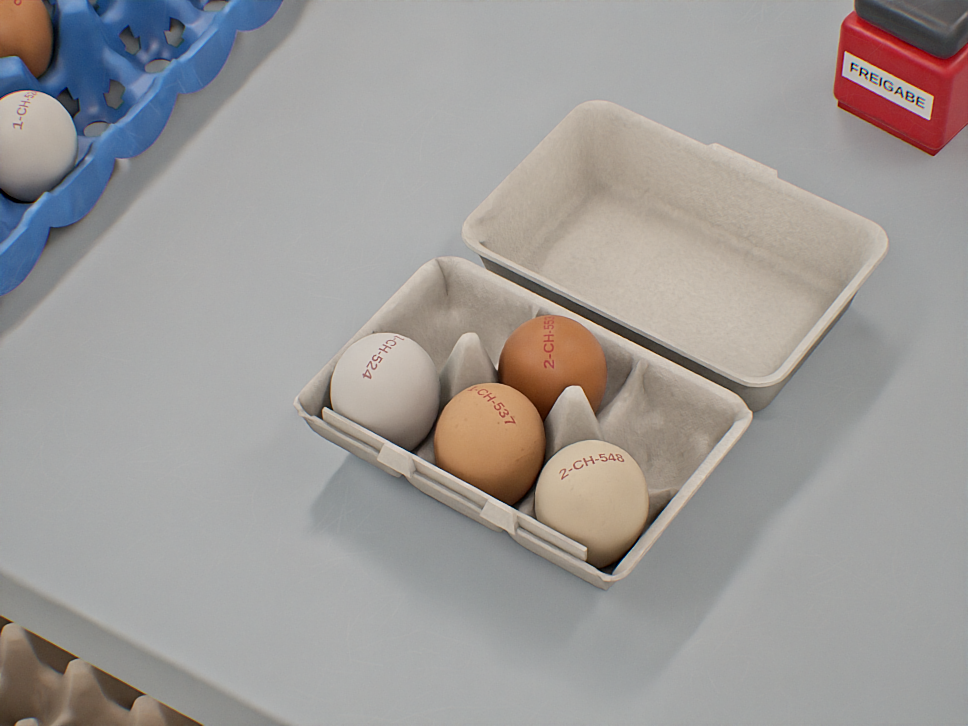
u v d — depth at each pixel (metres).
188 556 1.002
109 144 1.116
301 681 0.962
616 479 0.952
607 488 0.949
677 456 1.024
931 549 0.999
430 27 1.203
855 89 1.144
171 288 1.095
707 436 1.017
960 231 1.111
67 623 0.995
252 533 1.009
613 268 1.097
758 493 1.018
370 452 0.993
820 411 1.046
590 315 1.048
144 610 0.985
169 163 1.146
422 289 1.051
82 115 1.160
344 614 0.982
